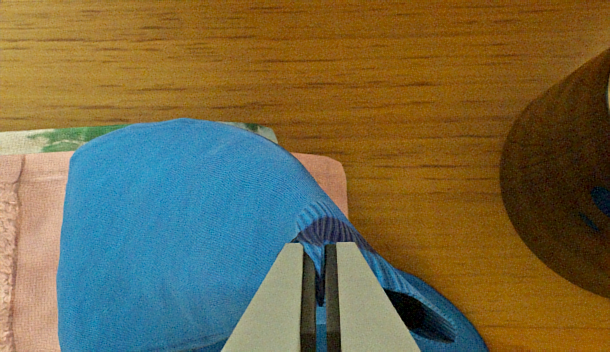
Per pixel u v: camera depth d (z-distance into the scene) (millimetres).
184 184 180
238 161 173
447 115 250
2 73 266
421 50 258
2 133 233
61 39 269
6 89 264
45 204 216
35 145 231
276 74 259
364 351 102
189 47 264
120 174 198
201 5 269
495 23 259
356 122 252
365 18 263
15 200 217
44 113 261
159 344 185
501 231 238
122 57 265
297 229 145
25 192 218
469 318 230
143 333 186
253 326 110
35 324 206
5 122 260
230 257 163
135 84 261
